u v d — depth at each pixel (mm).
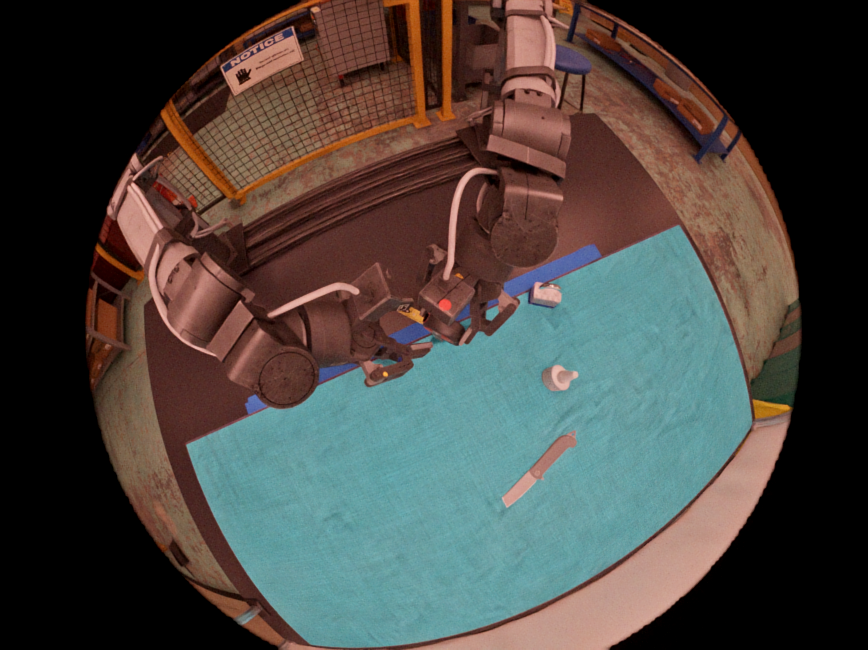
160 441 1224
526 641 331
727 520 296
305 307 293
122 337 1263
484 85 445
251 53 659
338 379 535
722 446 488
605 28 2472
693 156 1682
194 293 197
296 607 418
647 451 498
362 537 470
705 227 1520
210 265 204
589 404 522
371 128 1654
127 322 1392
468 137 627
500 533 472
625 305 563
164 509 1109
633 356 540
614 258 586
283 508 478
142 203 177
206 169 1139
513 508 483
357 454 506
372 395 529
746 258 1483
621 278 576
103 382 1279
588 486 488
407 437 513
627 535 458
